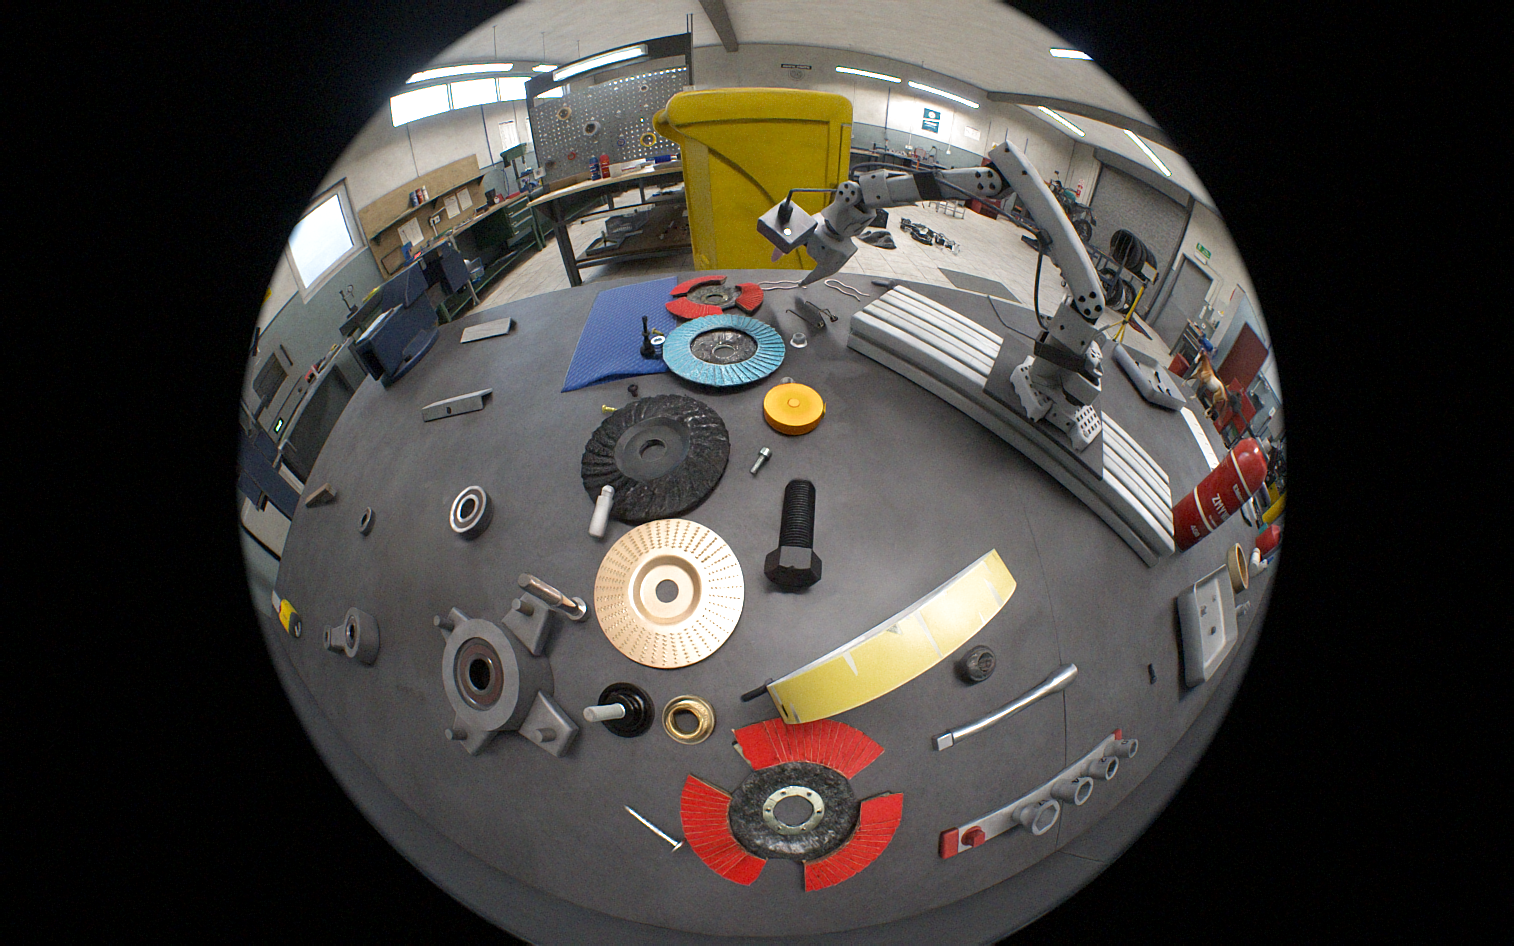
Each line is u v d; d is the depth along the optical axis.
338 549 0.193
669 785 0.140
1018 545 0.224
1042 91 1.632
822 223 0.317
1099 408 0.256
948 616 0.089
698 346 0.340
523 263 3.110
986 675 0.157
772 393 0.291
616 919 0.063
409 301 0.350
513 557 0.218
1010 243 4.044
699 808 0.125
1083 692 0.146
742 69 3.595
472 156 1.851
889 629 0.091
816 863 0.101
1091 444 0.225
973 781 0.129
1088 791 0.076
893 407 0.304
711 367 0.311
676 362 0.315
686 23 1.826
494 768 0.124
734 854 0.106
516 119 2.178
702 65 3.447
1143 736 0.097
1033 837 0.084
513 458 0.272
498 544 0.223
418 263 0.341
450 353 0.397
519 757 0.134
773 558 0.199
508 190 2.696
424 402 0.331
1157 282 2.740
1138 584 0.186
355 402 0.365
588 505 0.246
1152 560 0.187
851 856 0.103
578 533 0.232
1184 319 2.386
